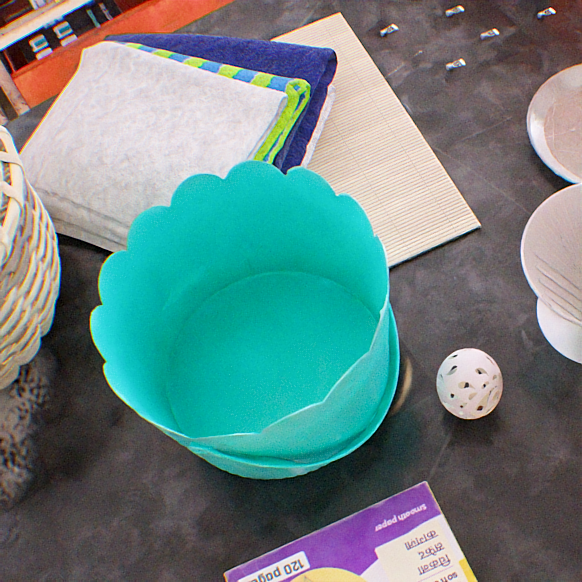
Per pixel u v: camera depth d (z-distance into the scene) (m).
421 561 0.599
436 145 0.755
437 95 0.779
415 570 0.596
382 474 0.633
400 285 0.697
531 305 0.686
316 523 0.619
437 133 0.760
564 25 0.812
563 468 0.631
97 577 0.606
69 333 0.690
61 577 0.606
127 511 0.626
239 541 0.615
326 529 0.610
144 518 0.624
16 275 0.597
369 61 0.794
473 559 0.605
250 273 0.692
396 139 0.754
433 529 0.608
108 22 1.739
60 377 0.674
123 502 0.629
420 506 0.615
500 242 0.711
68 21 1.841
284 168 0.715
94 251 0.723
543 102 0.762
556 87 0.769
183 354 0.671
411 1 0.832
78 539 0.618
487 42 0.805
